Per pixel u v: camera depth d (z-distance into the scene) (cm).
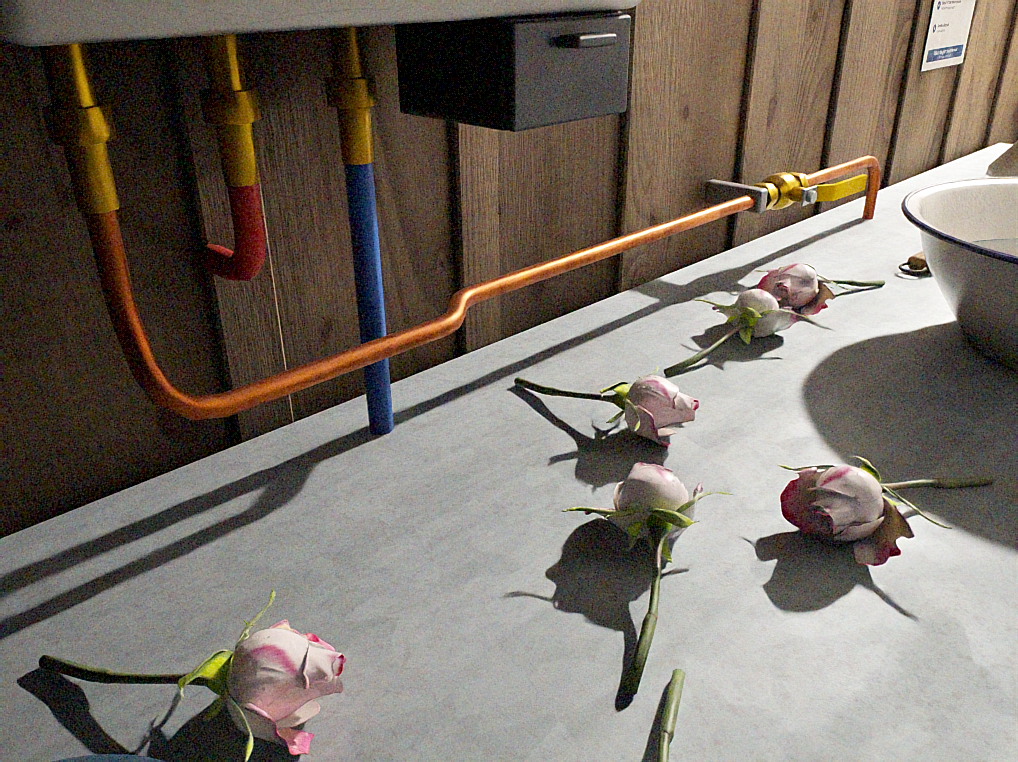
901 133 109.7
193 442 51.3
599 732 32.5
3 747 32.0
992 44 125.3
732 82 80.2
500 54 40.7
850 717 33.0
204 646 36.7
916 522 44.5
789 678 34.9
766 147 88.4
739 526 44.3
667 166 77.0
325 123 50.9
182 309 48.1
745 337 65.2
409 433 53.4
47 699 34.1
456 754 31.6
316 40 48.8
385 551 42.6
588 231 71.8
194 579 40.8
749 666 35.5
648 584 40.2
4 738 32.4
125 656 36.2
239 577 40.9
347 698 34.1
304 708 33.5
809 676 34.9
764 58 81.3
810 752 31.6
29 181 40.6
